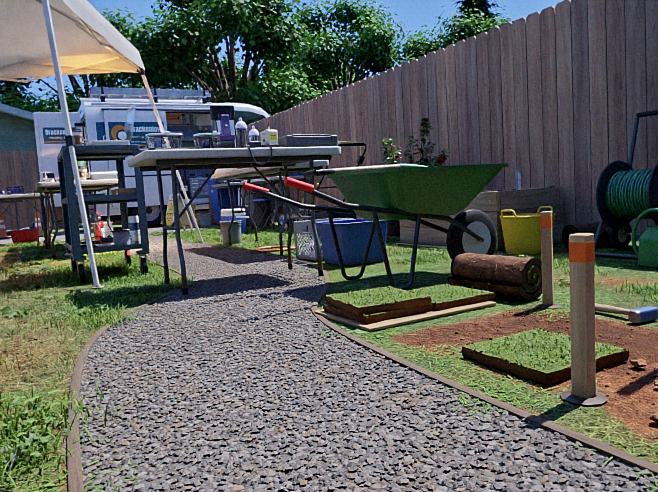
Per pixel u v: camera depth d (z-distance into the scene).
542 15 4.329
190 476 0.992
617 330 1.764
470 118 5.145
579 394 1.225
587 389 1.210
